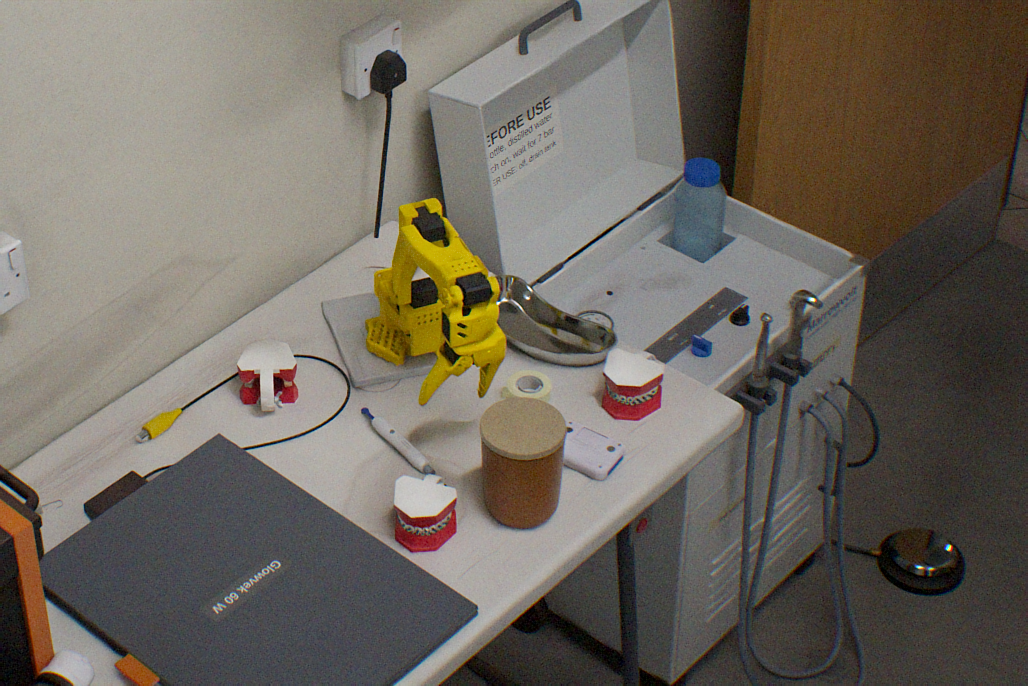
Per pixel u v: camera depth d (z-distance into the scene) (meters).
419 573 2.352
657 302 3.005
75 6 2.361
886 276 3.692
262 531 2.419
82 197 2.496
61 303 2.544
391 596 2.326
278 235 2.806
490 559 2.388
